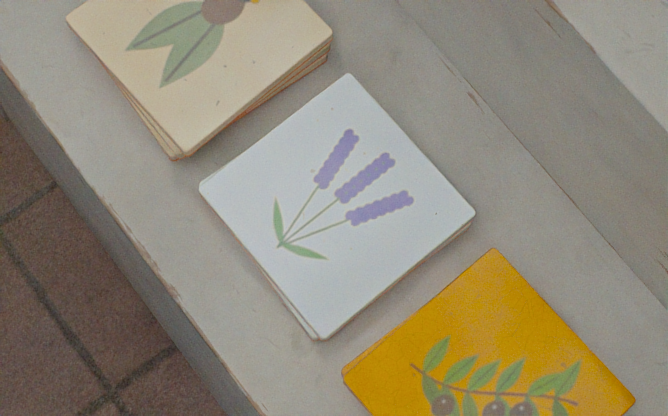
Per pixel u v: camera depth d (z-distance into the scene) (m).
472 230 0.703
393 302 0.689
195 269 0.696
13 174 1.342
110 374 1.272
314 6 0.748
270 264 0.678
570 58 0.598
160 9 0.717
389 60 0.736
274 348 0.681
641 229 0.650
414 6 0.729
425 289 0.692
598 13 0.556
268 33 0.712
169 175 0.714
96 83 0.732
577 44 0.560
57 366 1.275
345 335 0.683
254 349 0.681
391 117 0.725
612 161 0.629
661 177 0.594
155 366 1.274
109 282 1.303
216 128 0.694
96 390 1.267
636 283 0.693
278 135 0.702
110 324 1.289
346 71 0.734
